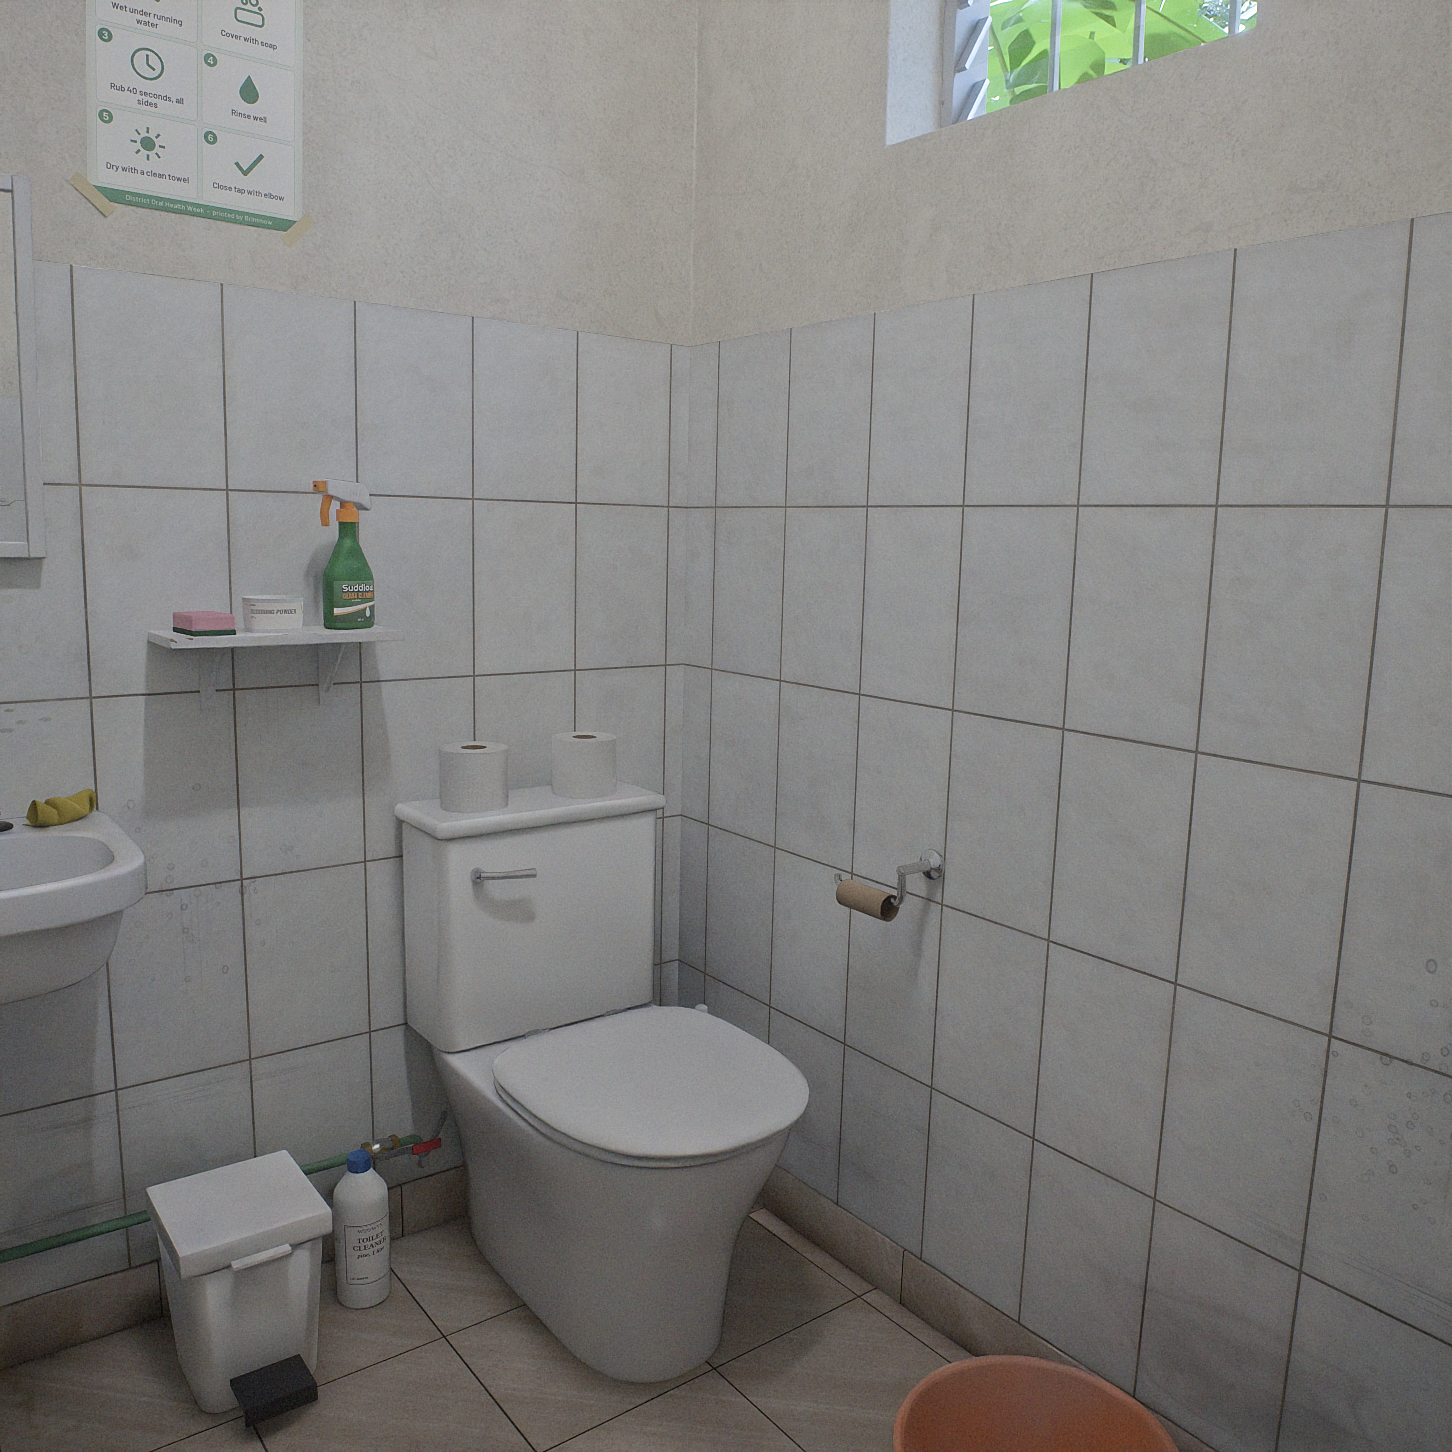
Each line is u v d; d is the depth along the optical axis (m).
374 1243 1.889
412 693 1.980
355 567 1.800
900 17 1.788
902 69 1.804
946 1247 1.860
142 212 1.642
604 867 2.035
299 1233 1.668
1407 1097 1.282
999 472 1.669
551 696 2.143
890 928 1.910
